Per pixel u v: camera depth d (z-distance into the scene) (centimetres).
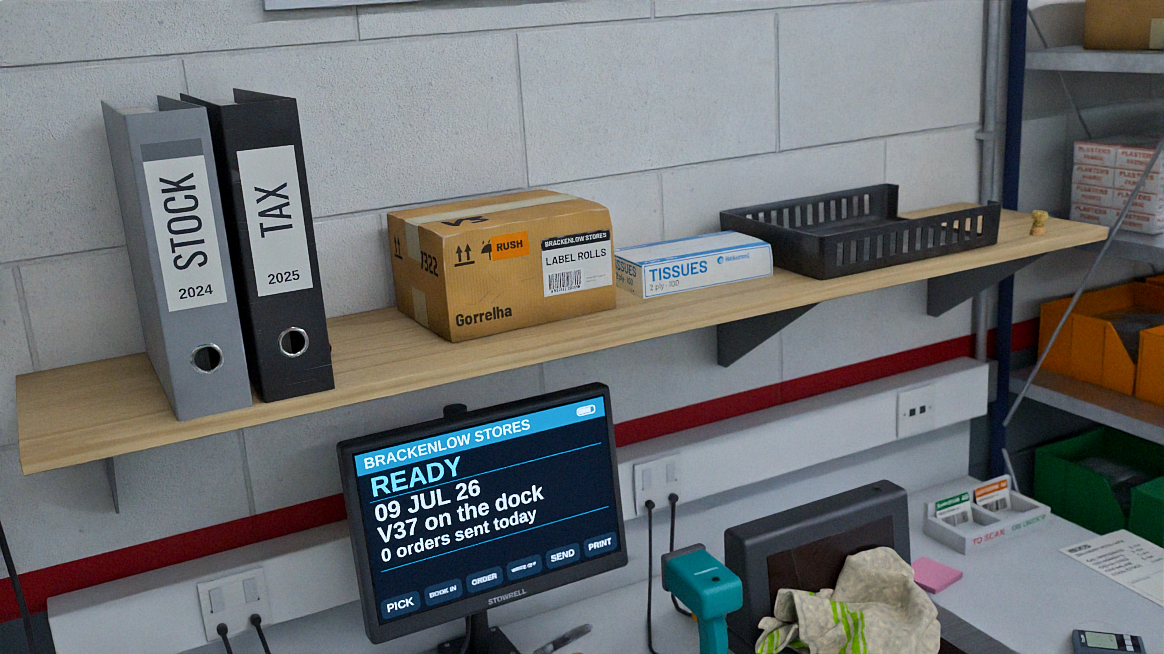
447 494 143.4
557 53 158.4
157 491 146.4
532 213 141.1
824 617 153.4
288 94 142.6
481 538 146.4
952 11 190.2
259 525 153.9
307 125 144.6
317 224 148.1
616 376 175.5
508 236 136.7
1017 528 190.3
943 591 175.4
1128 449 223.4
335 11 143.0
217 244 113.4
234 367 117.0
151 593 142.8
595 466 152.8
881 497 164.7
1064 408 199.5
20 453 109.9
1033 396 205.4
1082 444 225.0
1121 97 214.4
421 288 141.8
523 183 160.6
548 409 148.5
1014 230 176.3
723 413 187.0
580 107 162.0
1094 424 233.3
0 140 128.9
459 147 154.9
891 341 201.1
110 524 144.6
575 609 177.1
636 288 152.0
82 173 133.7
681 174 172.6
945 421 203.3
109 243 136.8
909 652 144.6
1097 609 167.9
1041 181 209.5
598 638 168.7
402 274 147.5
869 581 158.7
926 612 150.5
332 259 150.2
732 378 186.2
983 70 196.5
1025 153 205.9
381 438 138.9
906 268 157.6
